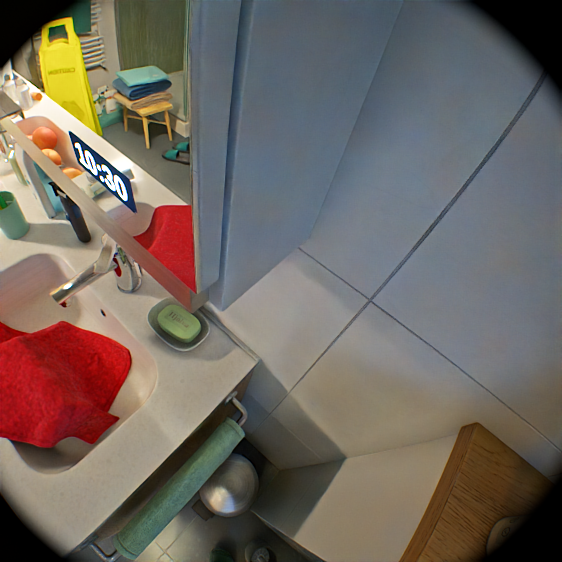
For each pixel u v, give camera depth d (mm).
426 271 250
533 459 283
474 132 169
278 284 407
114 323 624
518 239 187
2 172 767
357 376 415
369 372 391
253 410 898
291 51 113
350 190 252
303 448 804
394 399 390
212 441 558
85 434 539
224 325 631
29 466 428
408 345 315
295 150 171
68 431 499
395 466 424
